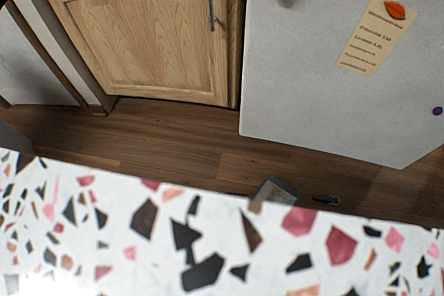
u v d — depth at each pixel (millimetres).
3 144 608
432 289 102
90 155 886
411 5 244
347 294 103
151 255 106
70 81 730
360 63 410
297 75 494
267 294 102
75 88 778
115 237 107
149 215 113
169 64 663
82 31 520
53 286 93
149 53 619
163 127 952
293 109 621
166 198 117
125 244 107
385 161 778
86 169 120
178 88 791
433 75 361
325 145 772
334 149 784
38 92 855
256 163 909
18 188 112
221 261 107
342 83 482
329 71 458
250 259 108
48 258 98
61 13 428
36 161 120
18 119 953
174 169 881
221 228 113
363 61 402
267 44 424
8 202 107
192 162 896
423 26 270
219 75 688
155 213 114
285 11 340
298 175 899
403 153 693
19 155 121
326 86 505
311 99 564
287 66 473
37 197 111
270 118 686
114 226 109
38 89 829
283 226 115
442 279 105
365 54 384
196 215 115
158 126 953
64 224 107
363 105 533
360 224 117
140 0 429
